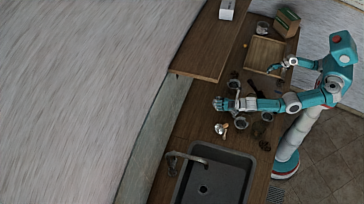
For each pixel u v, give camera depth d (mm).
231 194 1673
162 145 1429
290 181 2496
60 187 569
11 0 204
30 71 336
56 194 556
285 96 1195
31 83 353
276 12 1798
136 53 747
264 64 1717
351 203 2508
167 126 1409
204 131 1558
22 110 355
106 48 565
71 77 474
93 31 475
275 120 1621
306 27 1862
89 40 477
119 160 918
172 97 1318
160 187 1456
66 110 503
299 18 1638
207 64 1120
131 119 912
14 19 235
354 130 2715
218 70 1117
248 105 1147
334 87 1148
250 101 1144
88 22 439
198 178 1677
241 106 1138
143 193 1324
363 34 1706
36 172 454
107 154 802
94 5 425
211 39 1161
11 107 322
